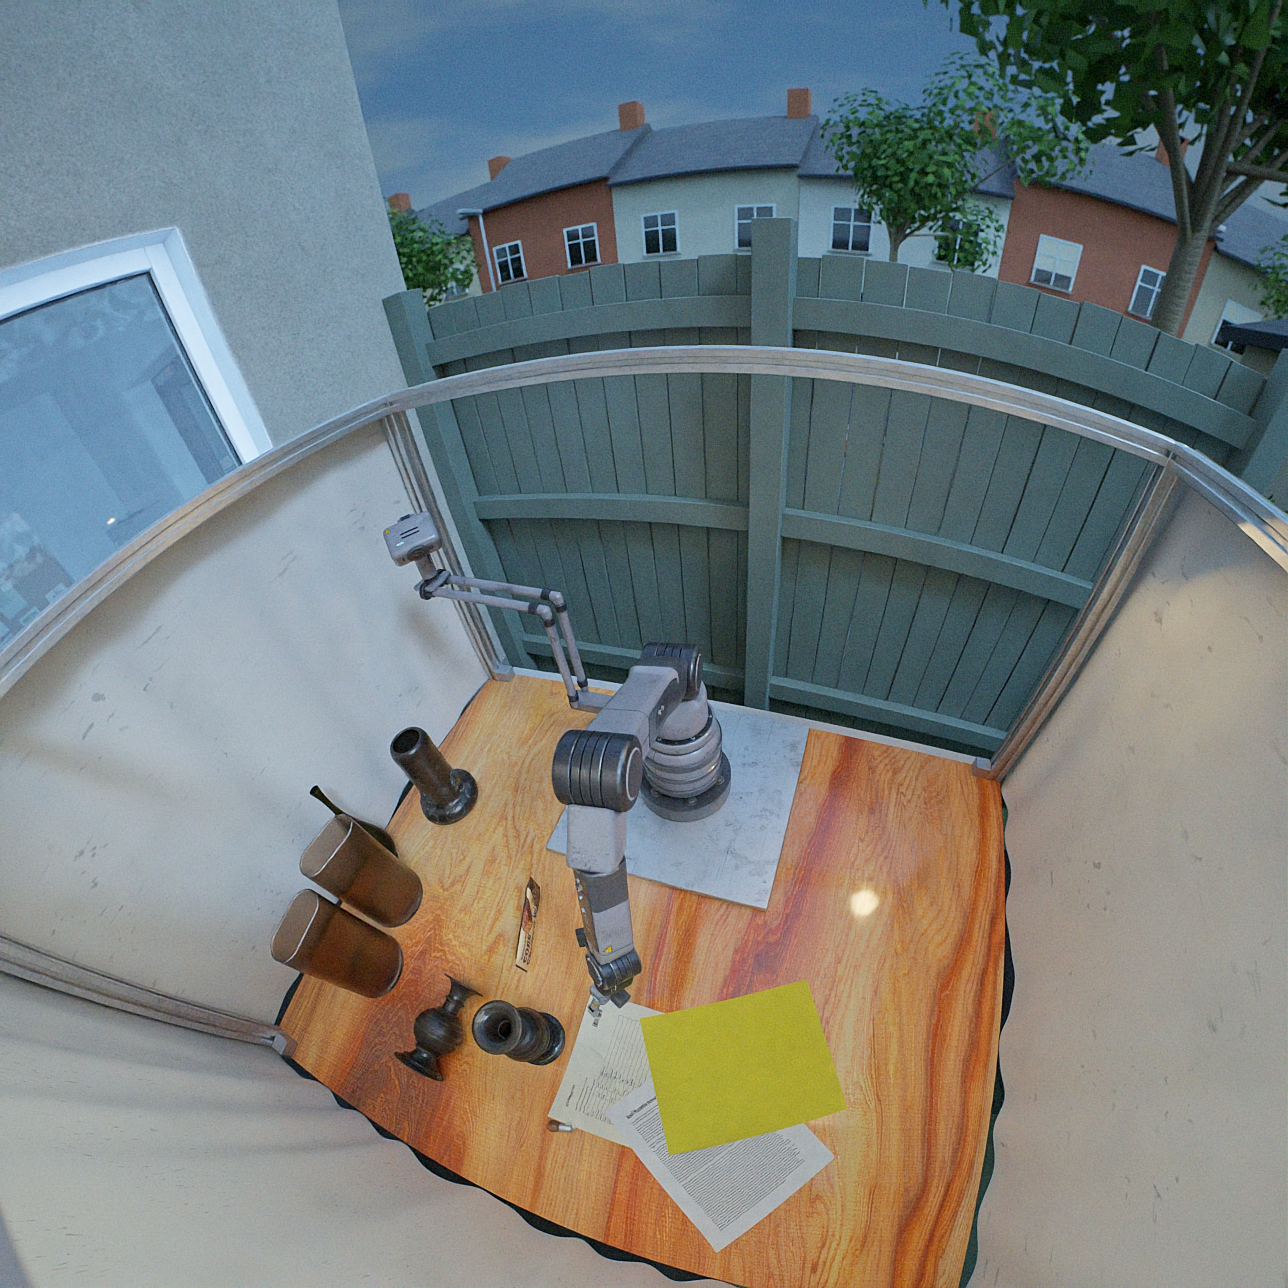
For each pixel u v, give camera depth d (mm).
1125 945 502
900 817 1033
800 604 1545
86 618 333
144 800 467
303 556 674
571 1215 581
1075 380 693
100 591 324
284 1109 499
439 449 1276
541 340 967
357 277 745
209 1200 231
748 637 1619
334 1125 552
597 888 498
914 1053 735
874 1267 512
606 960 559
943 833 1003
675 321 876
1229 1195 200
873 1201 584
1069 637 739
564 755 458
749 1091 715
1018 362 719
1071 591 1101
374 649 912
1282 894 271
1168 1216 249
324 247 617
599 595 1773
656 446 1227
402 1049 739
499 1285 366
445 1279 328
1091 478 878
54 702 313
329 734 837
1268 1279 125
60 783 330
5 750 252
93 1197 135
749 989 828
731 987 832
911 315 726
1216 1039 291
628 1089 721
